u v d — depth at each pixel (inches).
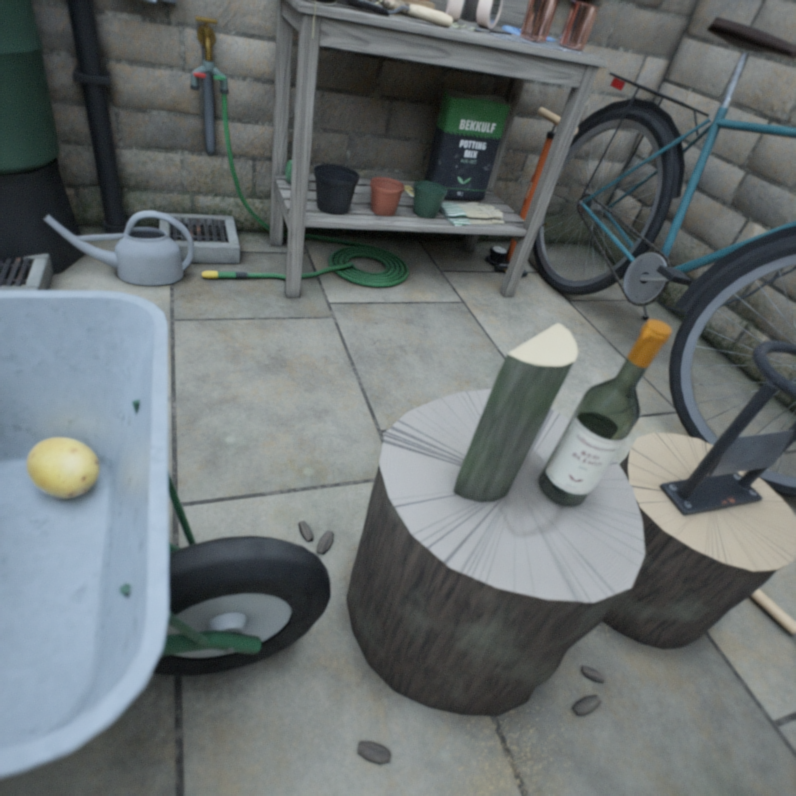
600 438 26.95
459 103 72.18
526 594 25.92
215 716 33.33
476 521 28.79
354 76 74.91
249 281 73.73
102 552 26.39
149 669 14.78
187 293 68.70
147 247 65.56
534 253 93.50
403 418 34.08
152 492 19.15
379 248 87.72
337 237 89.62
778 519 39.00
